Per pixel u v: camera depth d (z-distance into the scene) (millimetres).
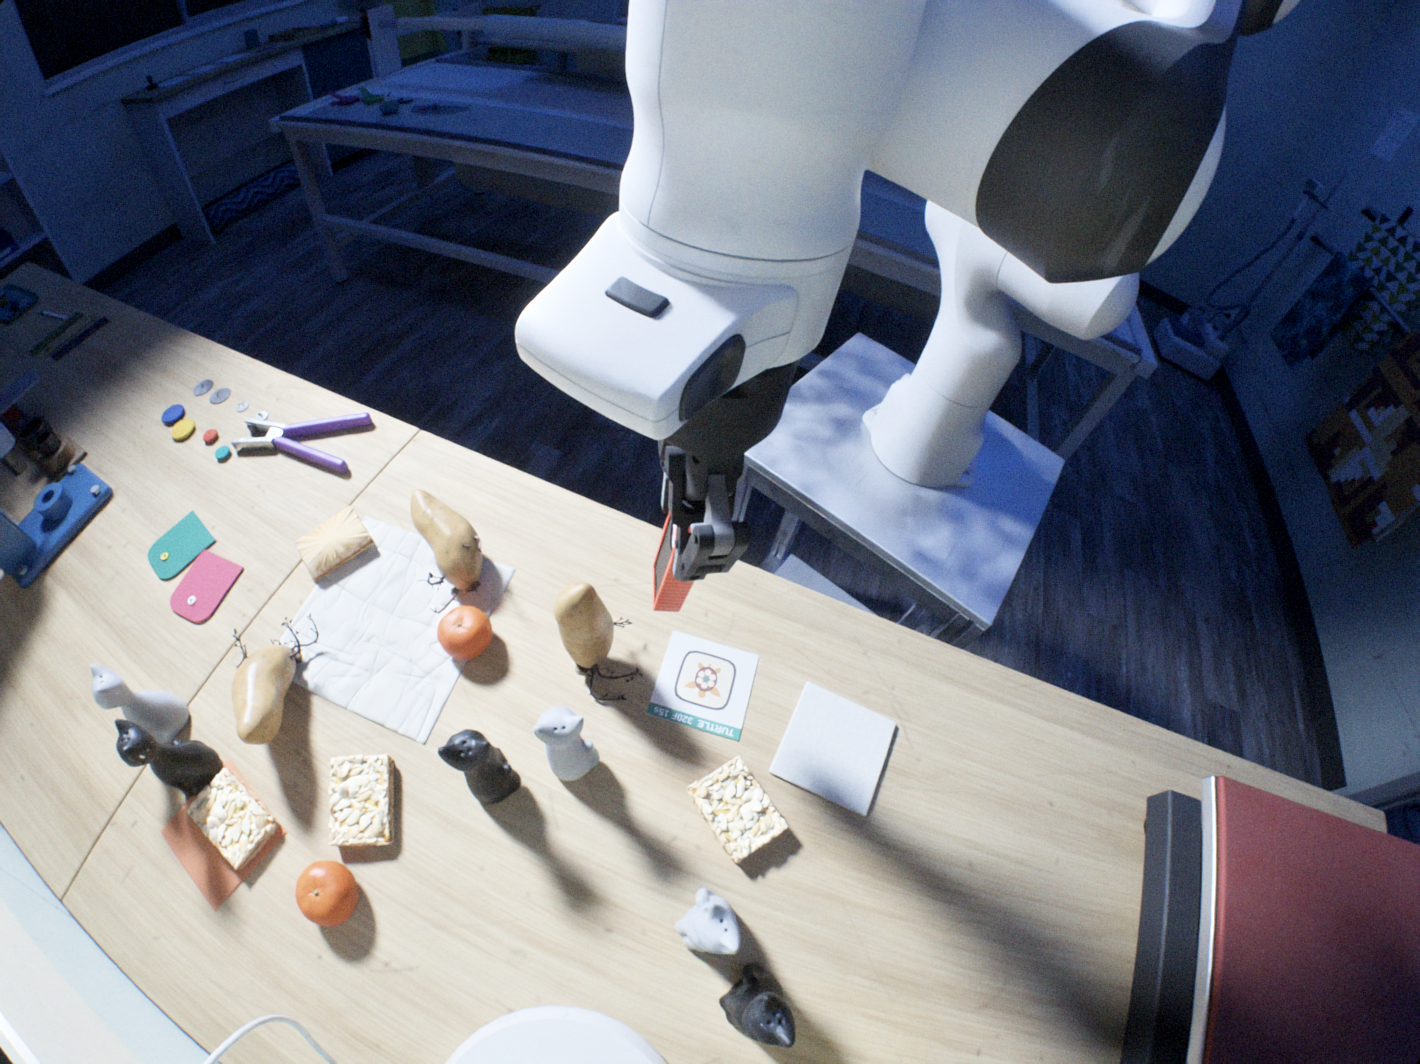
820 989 390
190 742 390
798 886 439
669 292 173
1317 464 1555
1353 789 1254
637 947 396
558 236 2606
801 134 136
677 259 172
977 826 482
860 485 747
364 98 1654
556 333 169
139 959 300
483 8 3385
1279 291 2352
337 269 2157
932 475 749
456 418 1828
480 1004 352
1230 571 1910
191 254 2310
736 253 165
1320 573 1730
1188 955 370
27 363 660
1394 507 1184
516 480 649
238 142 2443
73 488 528
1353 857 346
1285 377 2212
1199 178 129
